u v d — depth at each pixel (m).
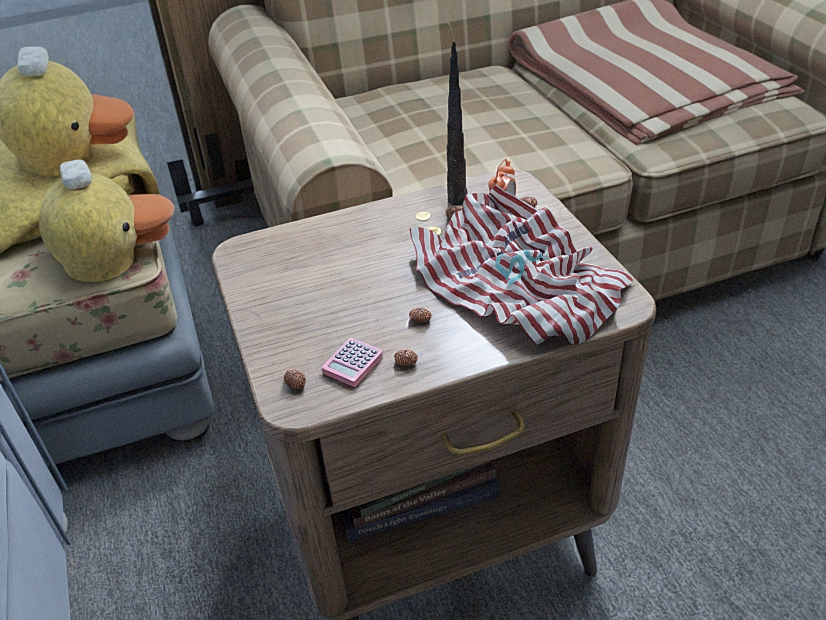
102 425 1.432
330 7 1.706
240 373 1.713
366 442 0.883
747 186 1.570
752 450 1.482
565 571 1.316
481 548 1.142
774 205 1.651
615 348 0.939
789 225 1.707
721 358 1.668
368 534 1.165
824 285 1.827
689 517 1.380
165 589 1.330
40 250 1.362
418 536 1.163
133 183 1.559
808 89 1.667
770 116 1.576
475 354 0.894
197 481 1.499
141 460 1.545
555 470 1.239
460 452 0.906
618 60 1.714
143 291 1.324
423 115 1.632
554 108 1.656
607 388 0.982
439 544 1.151
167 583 1.339
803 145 1.559
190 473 1.515
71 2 3.611
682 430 1.528
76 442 1.435
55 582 1.171
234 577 1.341
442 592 1.300
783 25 1.665
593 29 1.834
